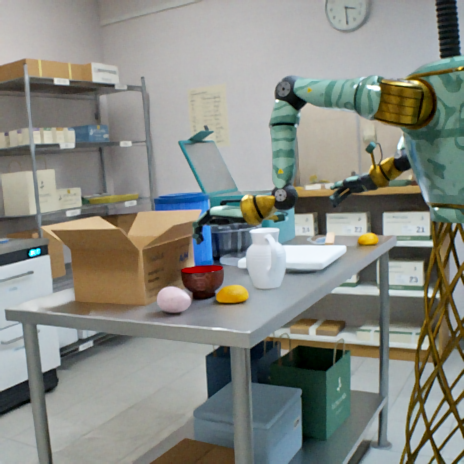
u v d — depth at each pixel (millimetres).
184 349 3989
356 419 2142
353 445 1946
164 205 1878
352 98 1076
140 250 1453
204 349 3947
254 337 1181
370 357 3432
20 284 3138
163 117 4378
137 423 2876
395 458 2244
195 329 1237
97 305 1522
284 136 1195
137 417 2948
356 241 2130
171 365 3690
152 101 4412
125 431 2797
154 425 2835
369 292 3364
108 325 1377
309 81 1153
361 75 3483
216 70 4062
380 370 2314
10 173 3581
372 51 3417
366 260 1875
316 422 2022
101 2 4539
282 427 1823
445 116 1025
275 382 2106
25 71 3328
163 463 1681
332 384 2025
